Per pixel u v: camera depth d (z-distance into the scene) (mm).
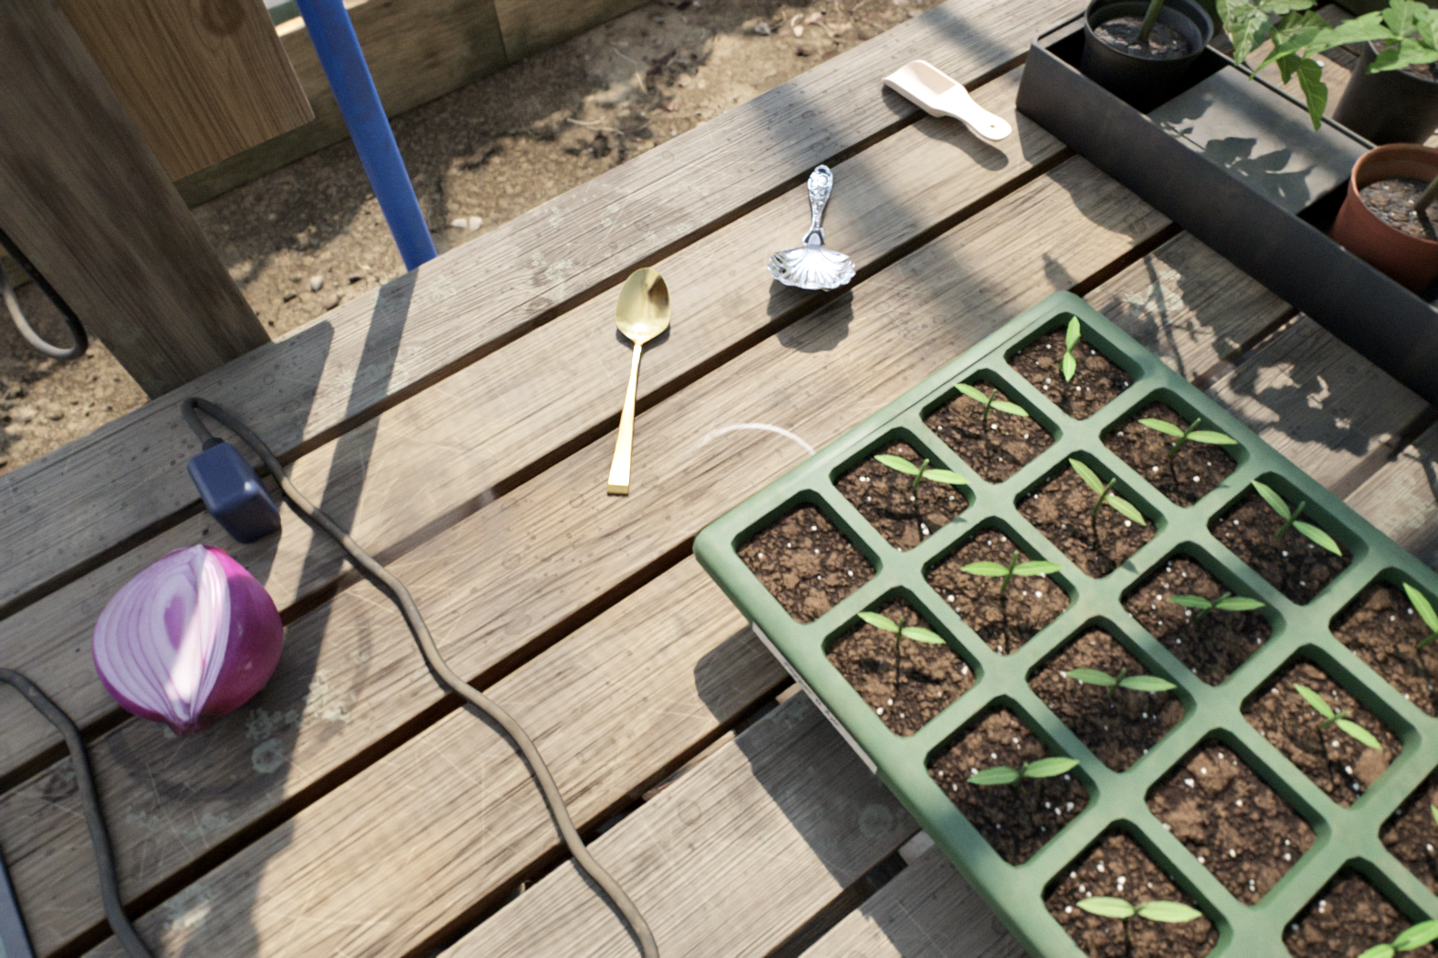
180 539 482
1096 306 545
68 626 459
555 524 481
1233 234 546
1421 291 512
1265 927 335
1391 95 559
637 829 405
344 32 468
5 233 444
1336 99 631
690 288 560
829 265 563
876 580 406
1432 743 365
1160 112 559
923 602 401
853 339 537
